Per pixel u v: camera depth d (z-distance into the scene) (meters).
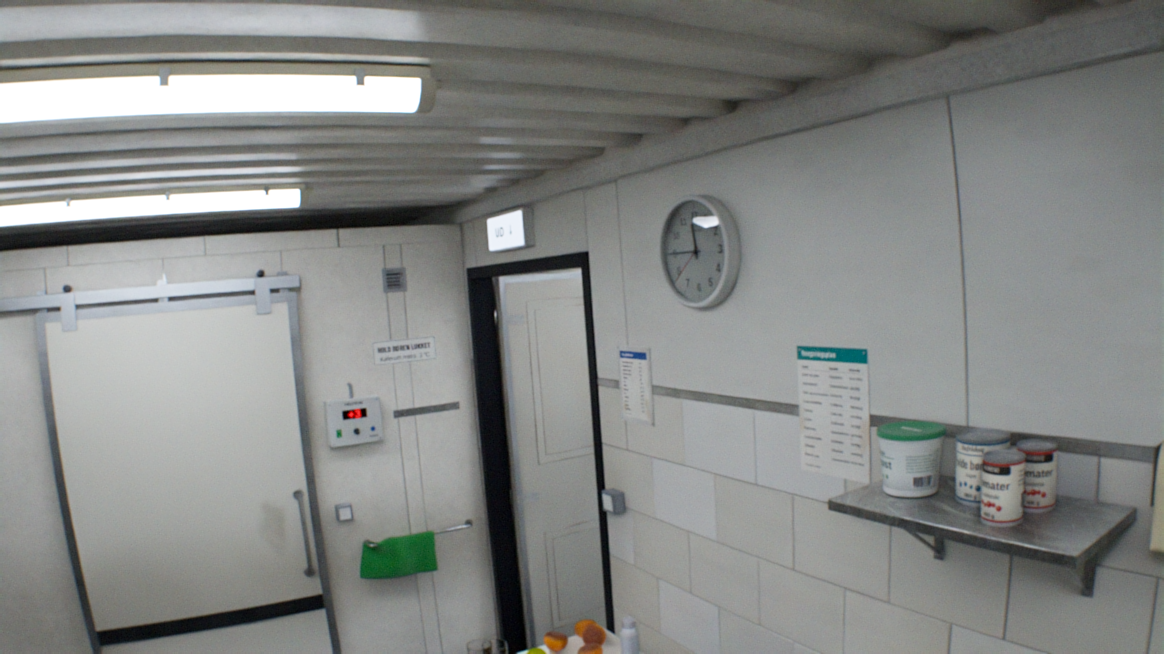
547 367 3.584
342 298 3.222
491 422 3.491
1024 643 1.231
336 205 3.176
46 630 2.548
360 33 1.128
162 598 2.735
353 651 3.230
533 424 3.551
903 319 1.465
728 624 2.030
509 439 3.512
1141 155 0.999
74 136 1.442
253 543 2.937
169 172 1.942
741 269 1.882
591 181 2.390
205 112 1.414
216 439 2.870
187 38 1.018
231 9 0.900
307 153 1.935
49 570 2.573
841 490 1.644
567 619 3.649
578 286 3.679
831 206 1.606
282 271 3.090
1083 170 1.095
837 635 1.669
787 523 1.804
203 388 2.845
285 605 2.991
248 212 3.018
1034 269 1.199
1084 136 1.084
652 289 2.224
